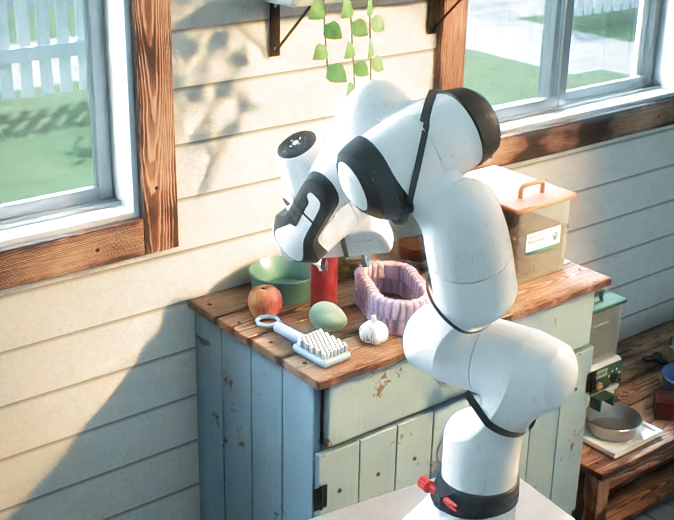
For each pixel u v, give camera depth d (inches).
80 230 86.91
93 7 85.72
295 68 95.21
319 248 70.25
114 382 93.48
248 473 94.83
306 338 86.06
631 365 131.26
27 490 91.41
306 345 85.15
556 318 98.91
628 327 138.11
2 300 84.91
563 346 60.54
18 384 87.94
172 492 100.97
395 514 71.83
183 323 96.04
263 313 91.09
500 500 64.34
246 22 90.82
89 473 94.71
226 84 91.43
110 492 96.68
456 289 57.38
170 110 88.05
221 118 92.13
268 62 93.32
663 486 122.59
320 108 98.17
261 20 91.65
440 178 55.98
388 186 55.12
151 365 95.30
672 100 128.31
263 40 92.36
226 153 93.48
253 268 96.89
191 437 100.40
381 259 104.32
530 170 117.91
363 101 58.92
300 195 66.21
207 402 97.81
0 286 83.63
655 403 120.35
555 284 99.67
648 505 119.60
